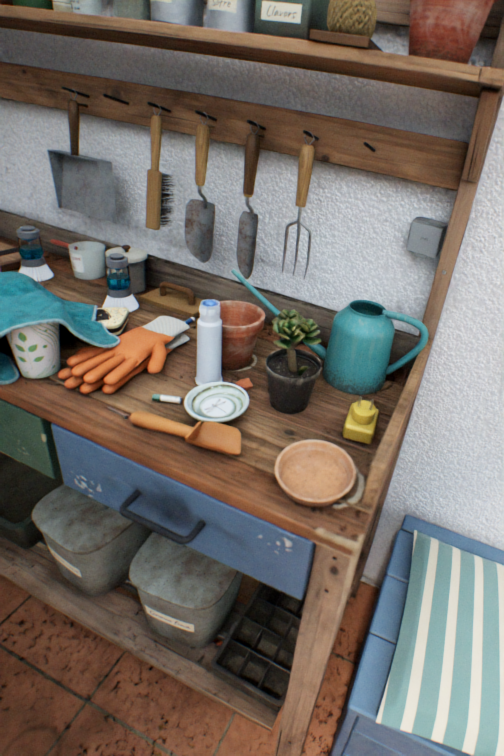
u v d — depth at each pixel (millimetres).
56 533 817
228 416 614
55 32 847
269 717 766
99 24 666
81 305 760
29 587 888
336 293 932
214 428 579
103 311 751
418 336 835
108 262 808
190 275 944
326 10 632
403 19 667
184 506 546
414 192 797
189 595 761
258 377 736
